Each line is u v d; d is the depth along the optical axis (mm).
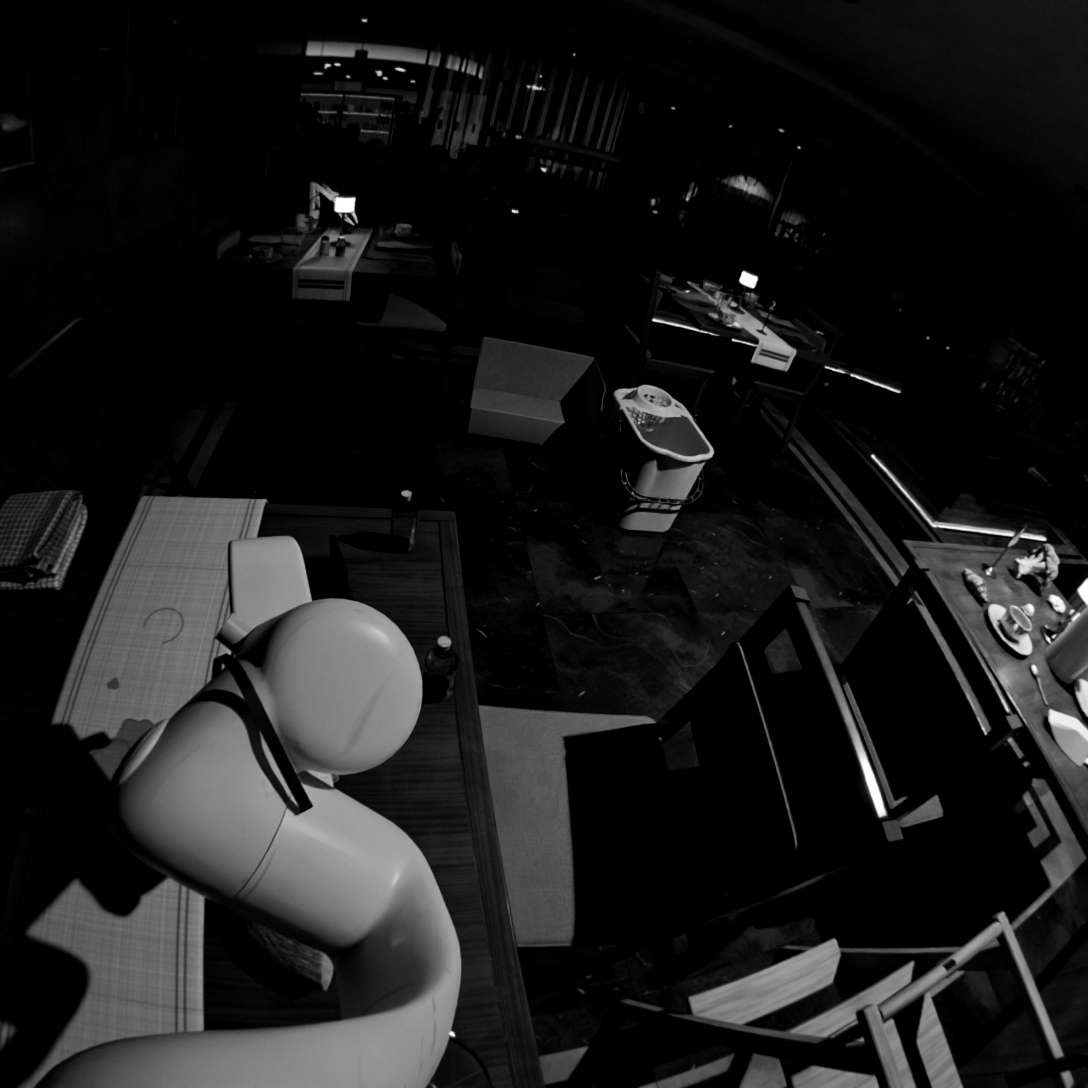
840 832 1362
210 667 594
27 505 601
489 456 2420
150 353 1388
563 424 2509
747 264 4571
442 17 3048
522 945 662
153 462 1902
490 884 494
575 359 2793
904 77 2049
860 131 3154
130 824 141
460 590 795
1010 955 474
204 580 688
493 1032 373
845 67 2370
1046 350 5064
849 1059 414
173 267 2159
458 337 3388
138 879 383
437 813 542
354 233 2340
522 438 2553
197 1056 56
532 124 4183
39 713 462
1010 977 956
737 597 2083
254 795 168
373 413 2492
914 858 1303
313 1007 352
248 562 318
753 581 2182
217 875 151
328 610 205
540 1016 890
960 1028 851
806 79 2463
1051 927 1079
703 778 855
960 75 1625
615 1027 888
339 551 703
